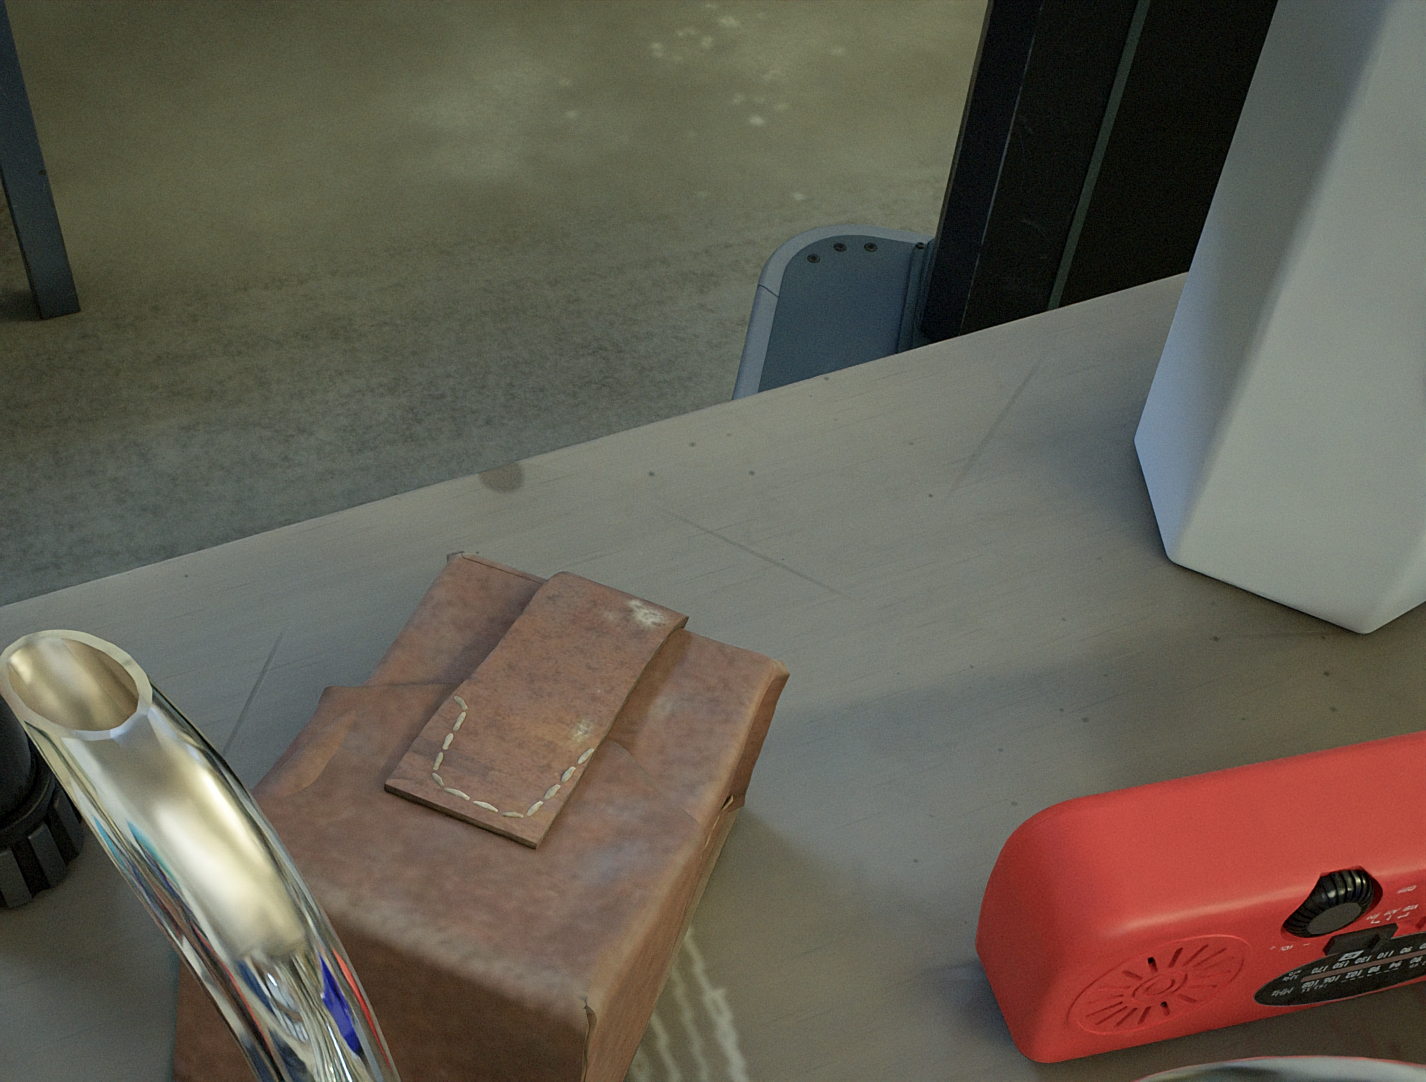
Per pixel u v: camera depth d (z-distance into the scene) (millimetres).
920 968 365
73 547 1376
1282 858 319
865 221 1625
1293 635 416
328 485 1424
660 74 1718
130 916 361
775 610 411
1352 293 351
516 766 320
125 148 1618
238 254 1555
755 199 1632
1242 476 395
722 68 1728
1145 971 324
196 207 1583
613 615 343
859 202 1638
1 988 351
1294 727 402
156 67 1680
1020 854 325
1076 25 951
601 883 305
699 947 364
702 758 329
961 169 1054
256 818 154
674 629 344
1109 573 423
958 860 379
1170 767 395
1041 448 443
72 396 1458
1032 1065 355
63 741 149
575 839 312
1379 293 348
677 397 1497
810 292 1195
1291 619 419
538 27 1745
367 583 408
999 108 1006
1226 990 340
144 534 1387
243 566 409
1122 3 938
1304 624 418
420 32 1730
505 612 346
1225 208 380
